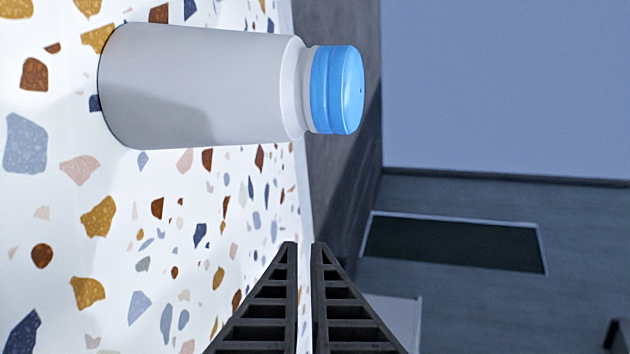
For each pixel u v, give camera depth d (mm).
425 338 4632
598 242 5608
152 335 257
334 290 151
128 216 231
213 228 319
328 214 4024
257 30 372
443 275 5347
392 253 5821
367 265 5585
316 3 3308
